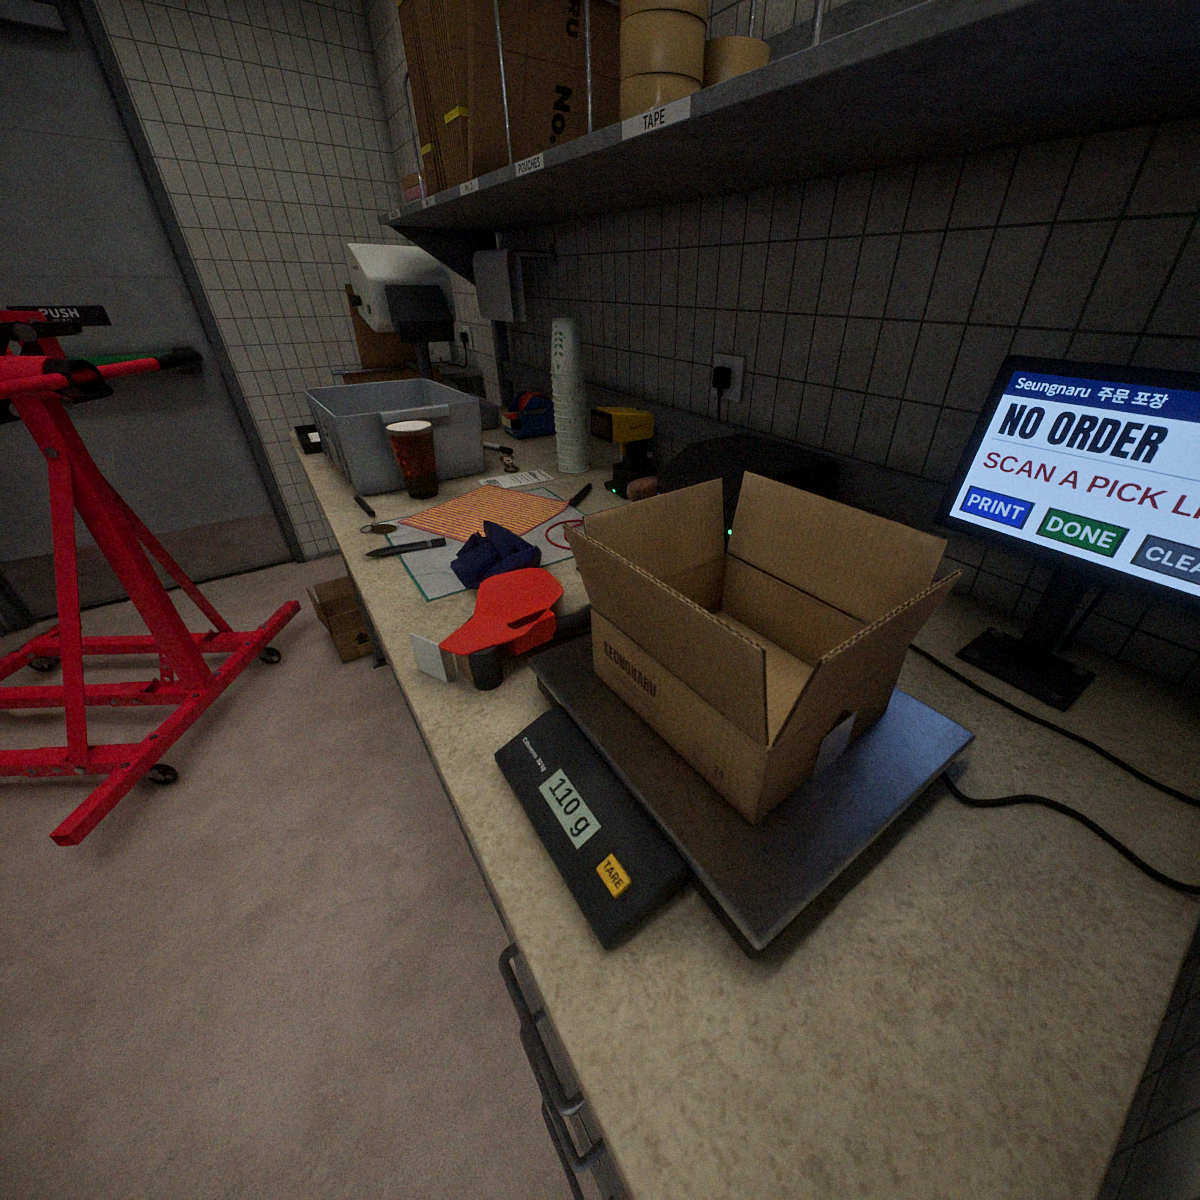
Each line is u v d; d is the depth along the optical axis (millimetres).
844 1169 264
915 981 336
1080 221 549
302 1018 1026
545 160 709
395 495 1087
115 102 1759
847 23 661
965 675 603
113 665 1951
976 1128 278
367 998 1056
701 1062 300
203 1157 862
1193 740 520
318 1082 944
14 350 1864
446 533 918
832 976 338
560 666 529
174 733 1523
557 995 327
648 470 1091
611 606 430
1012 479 533
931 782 417
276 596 2390
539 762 452
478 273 1555
